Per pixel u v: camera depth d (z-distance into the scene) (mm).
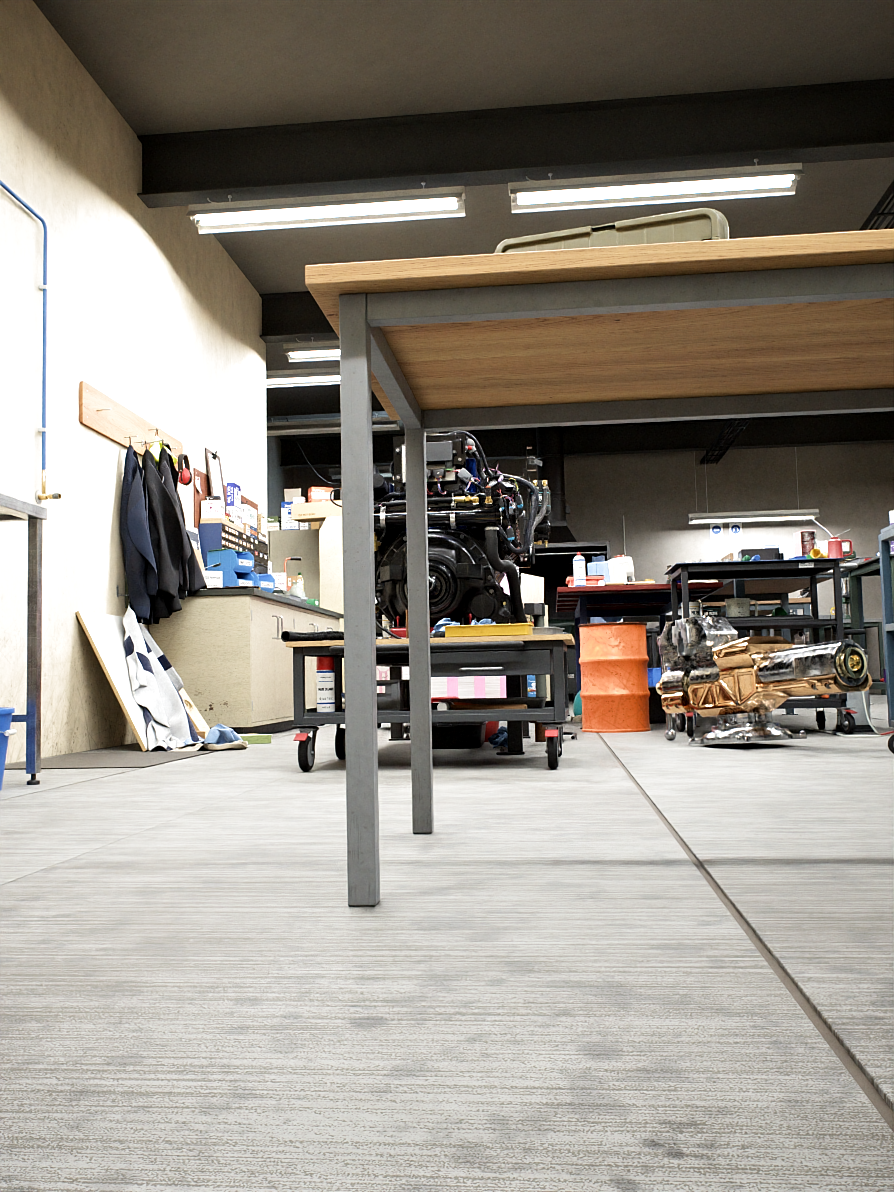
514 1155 693
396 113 5797
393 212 5950
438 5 4874
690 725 5104
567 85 5558
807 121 5661
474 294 1515
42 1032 960
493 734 4651
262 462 8398
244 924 1370
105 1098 803
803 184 6752
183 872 1757
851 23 5078
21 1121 764
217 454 7255
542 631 3768
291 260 7790
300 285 8286
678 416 2151
